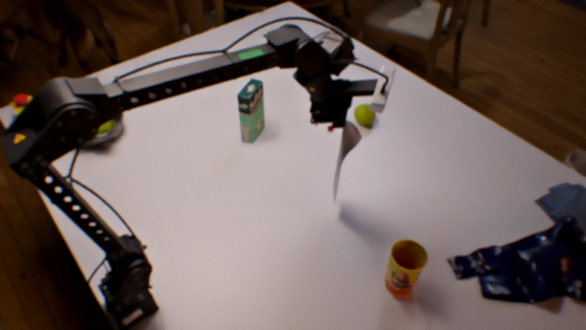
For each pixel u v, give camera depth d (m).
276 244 1.124
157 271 1.068
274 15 1.938
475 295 1.031
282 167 1.309
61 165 1.306
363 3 3.656
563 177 1.292
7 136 0.627
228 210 1.197
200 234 1.143
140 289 0.912
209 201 1.218
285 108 1.497
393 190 1.252
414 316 0.995
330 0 2.215
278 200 1.223
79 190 1.240
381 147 1.372
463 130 1.430
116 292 0.942
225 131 1.415
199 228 1.156
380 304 1.015
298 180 1.274
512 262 1.080
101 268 1.071
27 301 1.822
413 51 3.160
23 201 2.187
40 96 0.615
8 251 1.987
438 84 2.891
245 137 1.368
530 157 1.348
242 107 1.285
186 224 1.164
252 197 1.229
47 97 0.603
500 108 2.727
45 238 2.038
